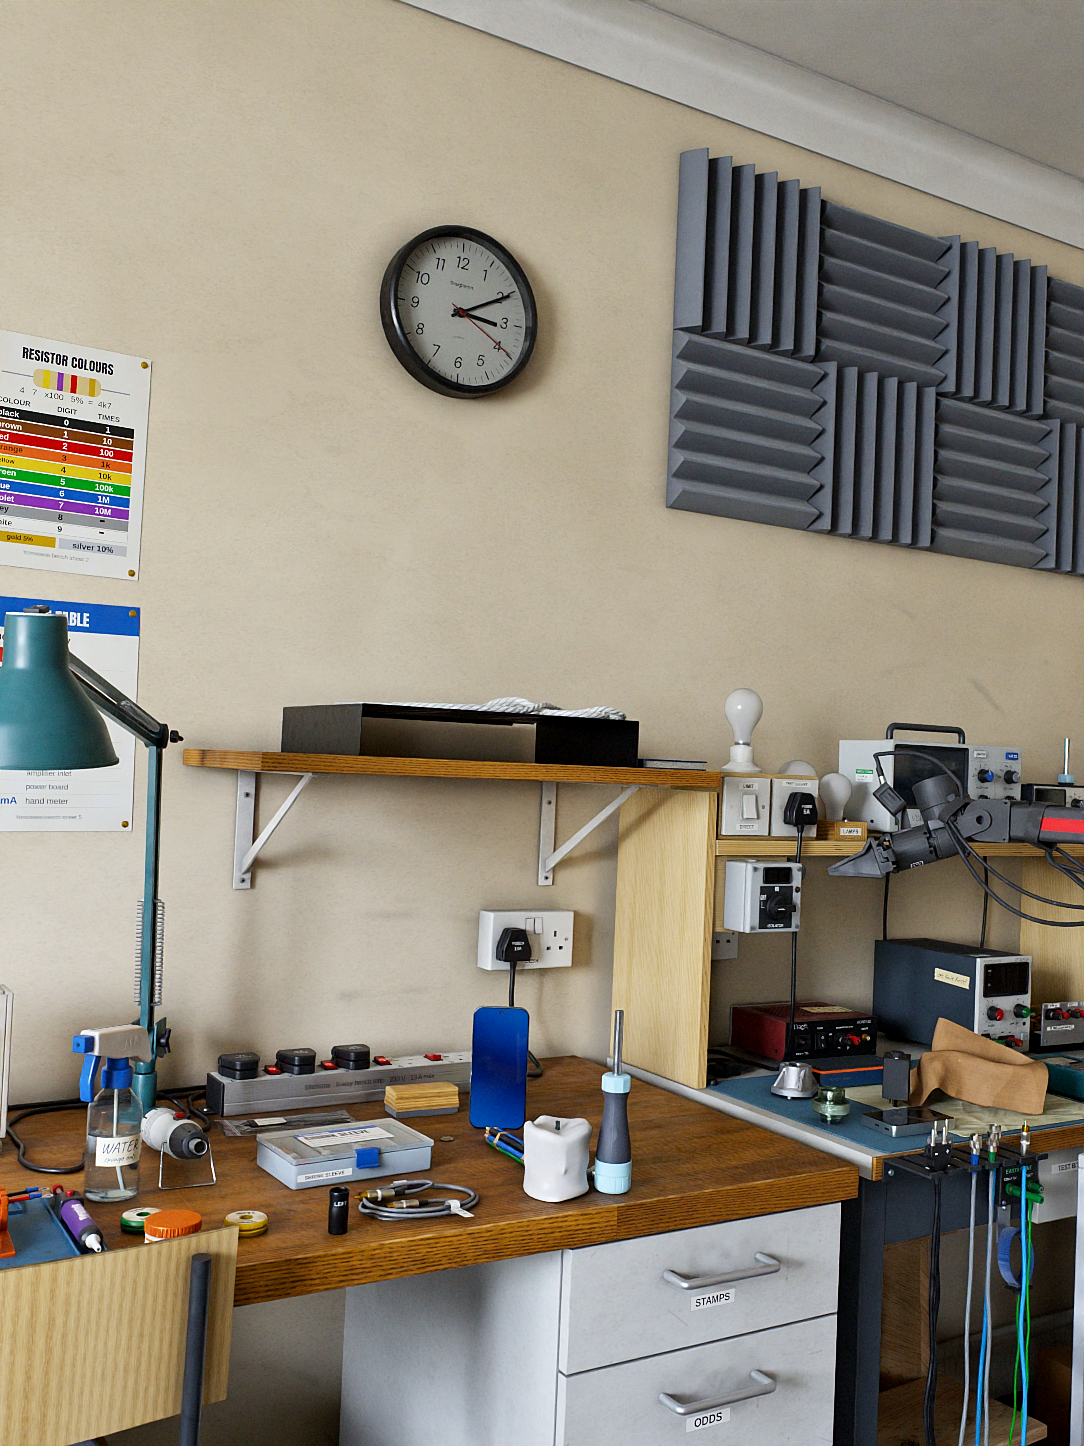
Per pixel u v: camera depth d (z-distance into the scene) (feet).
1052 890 8.377
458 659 6.621
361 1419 5.882
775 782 6.555
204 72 5.971
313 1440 6.218
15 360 5.552
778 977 7.681
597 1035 7.038
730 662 7.506
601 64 7.044
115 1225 4.185
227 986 6.013
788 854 6.583
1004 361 8.499
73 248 5.678
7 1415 3.389
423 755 6.520
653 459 7.236
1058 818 5.986
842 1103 5.750
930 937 8.318
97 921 5.721
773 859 6.577
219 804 5.997
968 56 7.228
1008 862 8.689
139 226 5.821
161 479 5.867
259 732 6.093
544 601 6.878
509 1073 5.476
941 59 7.270
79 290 5.690
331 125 6.283
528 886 6.824
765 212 7.513
